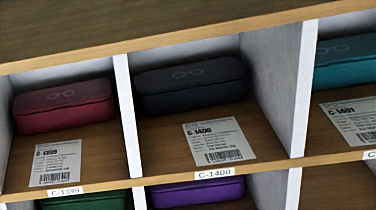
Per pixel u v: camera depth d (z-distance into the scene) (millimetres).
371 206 779
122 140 742
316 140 637
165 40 543
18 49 603
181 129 728
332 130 645
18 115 796
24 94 835
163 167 669
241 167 636
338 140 627
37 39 613
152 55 821
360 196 800
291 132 603
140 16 592
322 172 863
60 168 723
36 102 802
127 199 890
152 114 767
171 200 870
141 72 797
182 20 553
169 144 706
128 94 590
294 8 510
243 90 732
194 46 805
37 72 862
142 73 793
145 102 756
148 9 603
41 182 707
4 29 671
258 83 715
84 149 747
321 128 653
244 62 776
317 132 649
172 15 571
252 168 635
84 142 762
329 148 620
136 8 615
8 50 608
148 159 690
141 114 775
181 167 660
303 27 521
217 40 795
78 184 684
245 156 645
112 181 672
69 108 770
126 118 611
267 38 644
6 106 817
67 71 855
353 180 831
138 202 692
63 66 850
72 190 688
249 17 519
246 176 875
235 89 731
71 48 567
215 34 533
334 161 616
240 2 554
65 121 793
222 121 718
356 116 654
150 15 587
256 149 652
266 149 647
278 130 654
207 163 652
